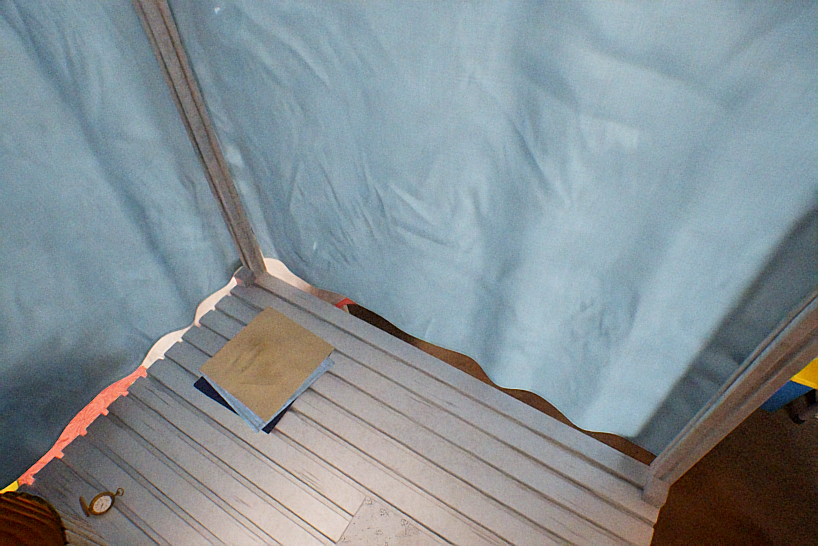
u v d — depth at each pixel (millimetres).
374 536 671
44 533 657
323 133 672
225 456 768
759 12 336
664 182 453
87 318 750
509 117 506
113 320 797
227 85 709
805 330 421
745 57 353
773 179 398
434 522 697
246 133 762
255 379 851
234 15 596
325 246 874
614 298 578
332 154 691
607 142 459
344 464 754
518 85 477
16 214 611
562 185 507
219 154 799
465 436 777
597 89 426
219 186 825
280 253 1000
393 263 778
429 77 510
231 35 626
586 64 414
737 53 355
